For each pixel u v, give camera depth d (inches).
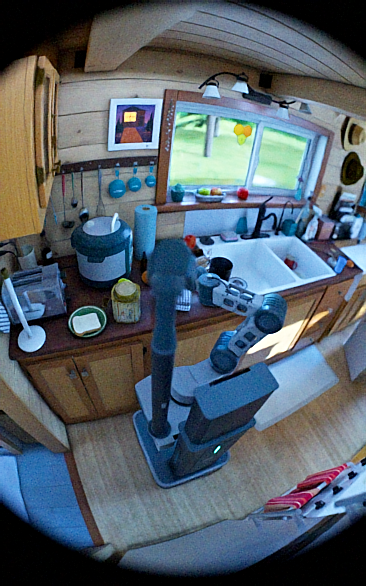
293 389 73.66
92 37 11.44
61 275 38.13
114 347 42.89
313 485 31.65
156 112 40.22
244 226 68.02
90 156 41.72
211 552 17.64
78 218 48.84
